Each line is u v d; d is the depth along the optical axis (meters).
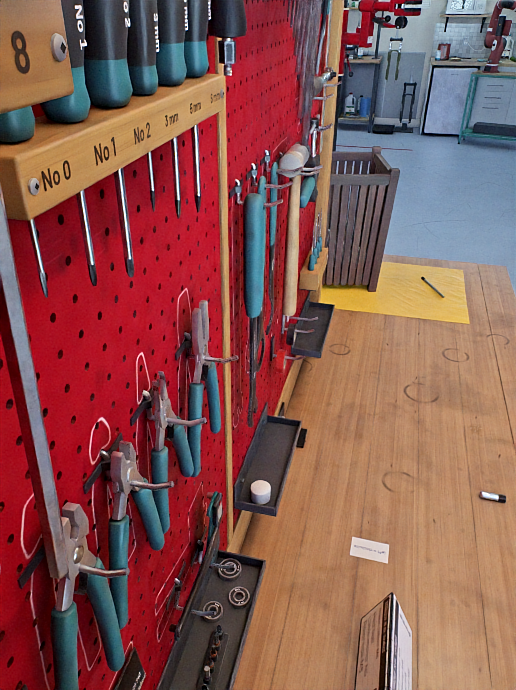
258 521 1.065
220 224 0.635
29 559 0.348
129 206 0.414
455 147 7.475
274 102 0.818
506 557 1.006
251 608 0.753
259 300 0.740
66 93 0.170
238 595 0.784
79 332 0.374
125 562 0.437
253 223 0.682
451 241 4.655
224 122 0.592
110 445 0.437
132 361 0.455
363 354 1.562
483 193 5.773
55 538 0.248
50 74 0.161
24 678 0.363
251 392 0.815
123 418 0.453
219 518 0.704
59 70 0.165
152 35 0.341
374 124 8.516
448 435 1.279
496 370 1.502
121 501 0.423
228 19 0.475
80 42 0.265
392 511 1.090
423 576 0.970
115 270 0.406
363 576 0.968
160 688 0.644
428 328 1.687
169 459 0.576
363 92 8.535
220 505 0.699
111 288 0.403
